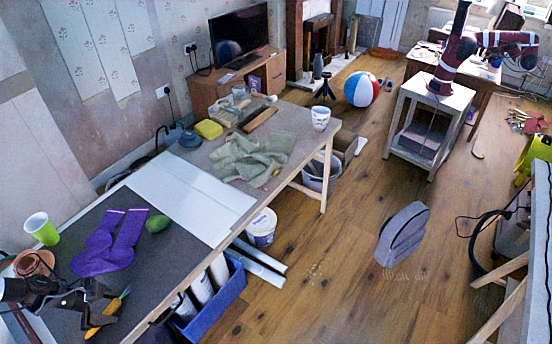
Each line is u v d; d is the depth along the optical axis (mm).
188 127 2749
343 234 1821
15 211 1457
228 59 2443
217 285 1480
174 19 2158
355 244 1764
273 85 2948
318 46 3528
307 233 1839
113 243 936
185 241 941
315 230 1853
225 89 2395
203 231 972
